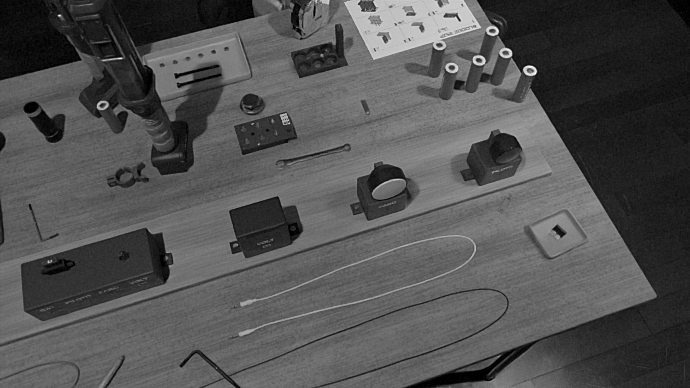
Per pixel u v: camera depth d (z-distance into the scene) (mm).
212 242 822
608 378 1473
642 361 1492
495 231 840
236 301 793
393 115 938
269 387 739
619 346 1511
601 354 1501
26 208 863
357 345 764
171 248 818
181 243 822
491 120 917
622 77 1929
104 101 875
